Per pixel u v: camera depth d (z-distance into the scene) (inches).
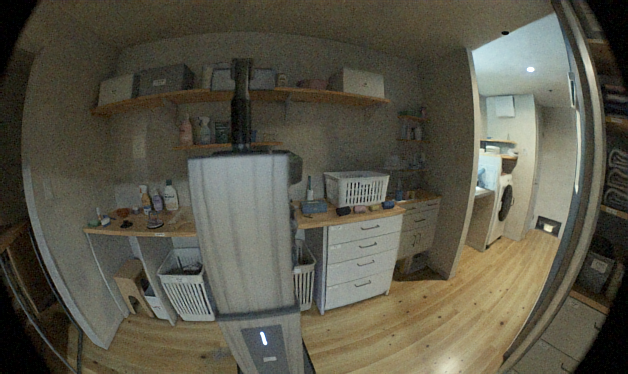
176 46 43.48
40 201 11.98
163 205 50.90
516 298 35.56
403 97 69.25
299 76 57.00
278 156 16.71
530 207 68.92
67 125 20.82
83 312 16.40
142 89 35.19
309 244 60.06
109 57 31.71
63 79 15.21
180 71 37.65
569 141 46.48
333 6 38.44
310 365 26.80
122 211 39.34
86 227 27.21
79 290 18.47
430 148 70.92
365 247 48.14
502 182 68.09
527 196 67.11
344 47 59.26
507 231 79.43
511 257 59.70
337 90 53.65
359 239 48.65
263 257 17.75
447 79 56.92
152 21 30.27
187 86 42.47
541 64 29.30
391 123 69.30
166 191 47.17
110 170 42.28
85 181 29.70
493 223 70.92
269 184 16.86
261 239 17.41
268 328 18.66
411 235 63.85
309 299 53.03
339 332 43.83
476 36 36.22
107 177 40.57
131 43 35.45
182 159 50.97
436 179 68.83
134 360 20.01
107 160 40.55
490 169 69.79
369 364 31.97
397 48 58.63
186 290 40.11
